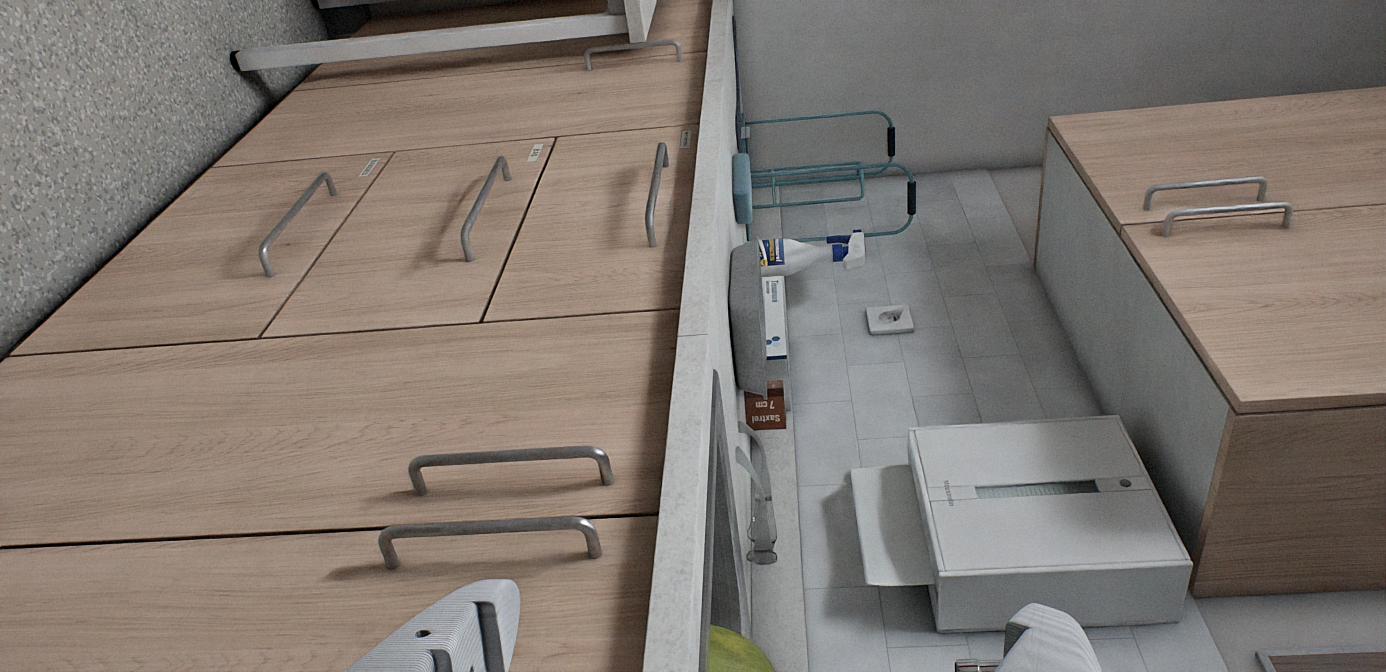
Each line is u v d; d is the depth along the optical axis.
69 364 1.057
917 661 1.201
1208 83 2.174
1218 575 1.217
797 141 2.285
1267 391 1.076
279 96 1.929
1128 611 1.195
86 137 1.383
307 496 0.832
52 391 1.015
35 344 1.102
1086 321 1.601
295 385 0.976
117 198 1.438
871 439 1.551
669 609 0.660
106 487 0.872
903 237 2.073
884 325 1.790
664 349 0.958
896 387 1.653
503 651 0.113
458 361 0.980
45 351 1.086
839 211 2.203
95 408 0.980
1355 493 1.134
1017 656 0.096
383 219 1.277
